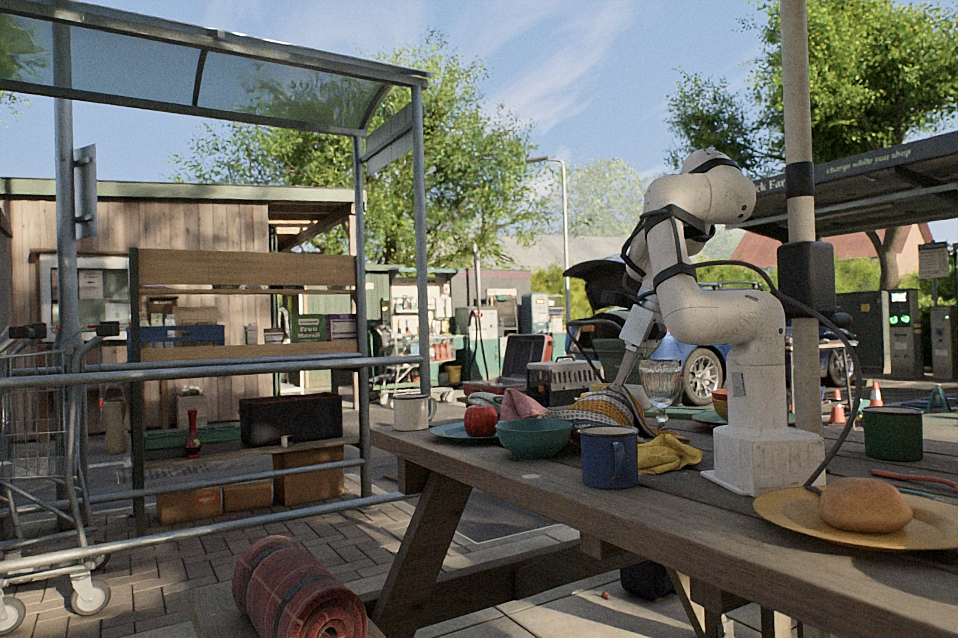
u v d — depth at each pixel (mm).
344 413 7611
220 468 4672
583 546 890
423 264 2774
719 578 652
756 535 692
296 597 986
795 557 625
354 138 3469
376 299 11986
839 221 11130
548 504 909
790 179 980
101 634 2105
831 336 8536
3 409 2530
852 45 18549
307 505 3595
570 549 1343
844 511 676
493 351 10402
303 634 950
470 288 11077
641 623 2056
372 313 11937
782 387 892
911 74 17575
